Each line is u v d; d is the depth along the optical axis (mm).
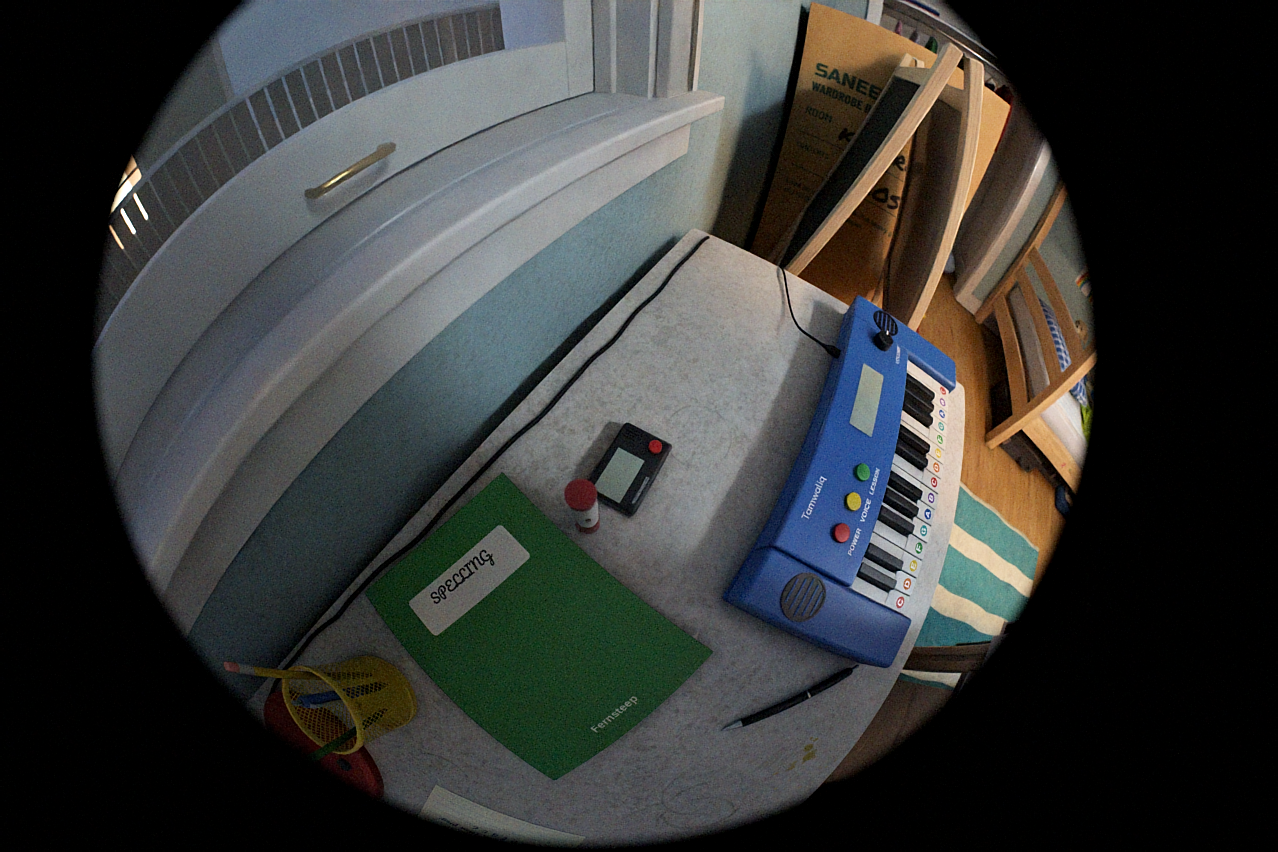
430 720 165
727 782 118
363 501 261
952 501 249
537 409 353
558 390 366
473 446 383
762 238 1149
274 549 178
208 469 88
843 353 330
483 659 204
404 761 125
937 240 330
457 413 328
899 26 743
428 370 267
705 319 416
